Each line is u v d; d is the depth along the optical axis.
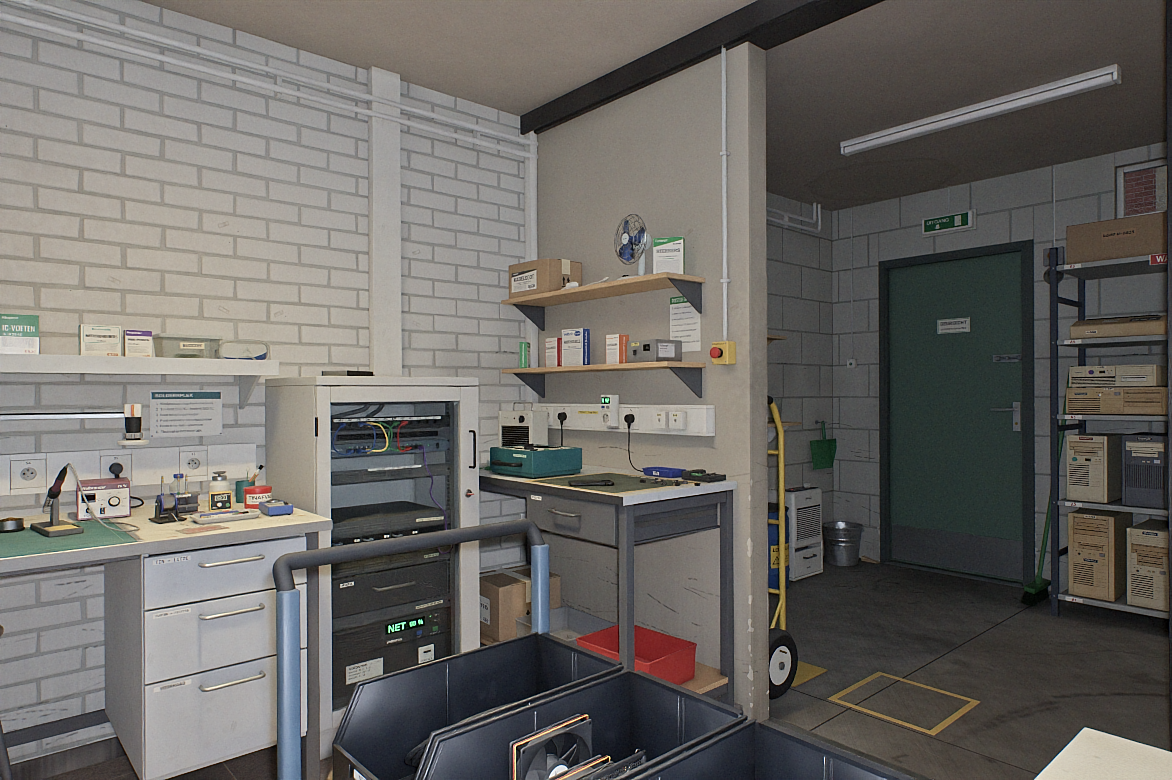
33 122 2.210
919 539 4.825
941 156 4.032
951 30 2.625
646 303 2.893
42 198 2.223
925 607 3.918
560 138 3.292
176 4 2.423
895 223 4.892
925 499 4.795
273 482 2.580
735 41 2.531
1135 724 2.532
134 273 2.383
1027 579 4.301
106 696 2.239
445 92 3.141
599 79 3.000
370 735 1.023
